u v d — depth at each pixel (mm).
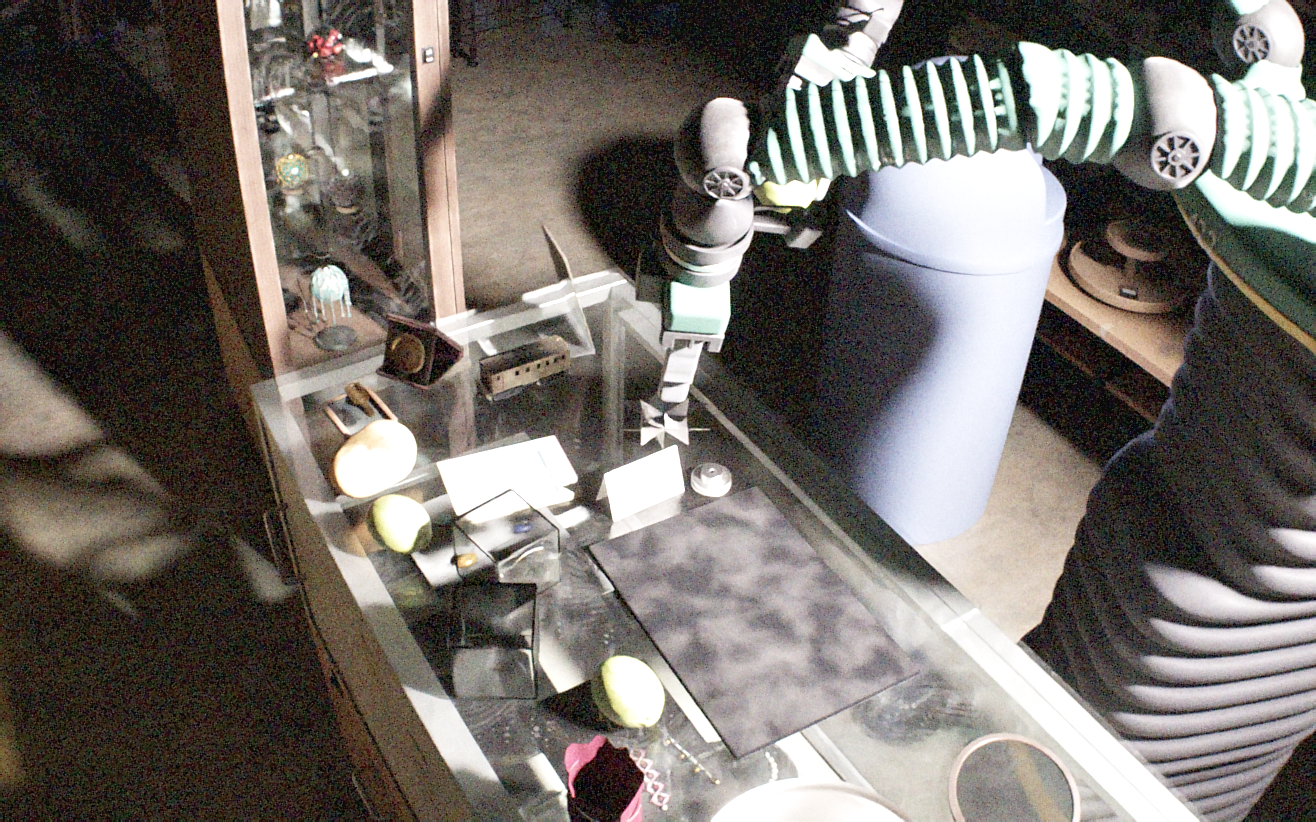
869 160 742
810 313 3274
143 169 3958
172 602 2295
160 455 2676
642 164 4004
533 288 3330
